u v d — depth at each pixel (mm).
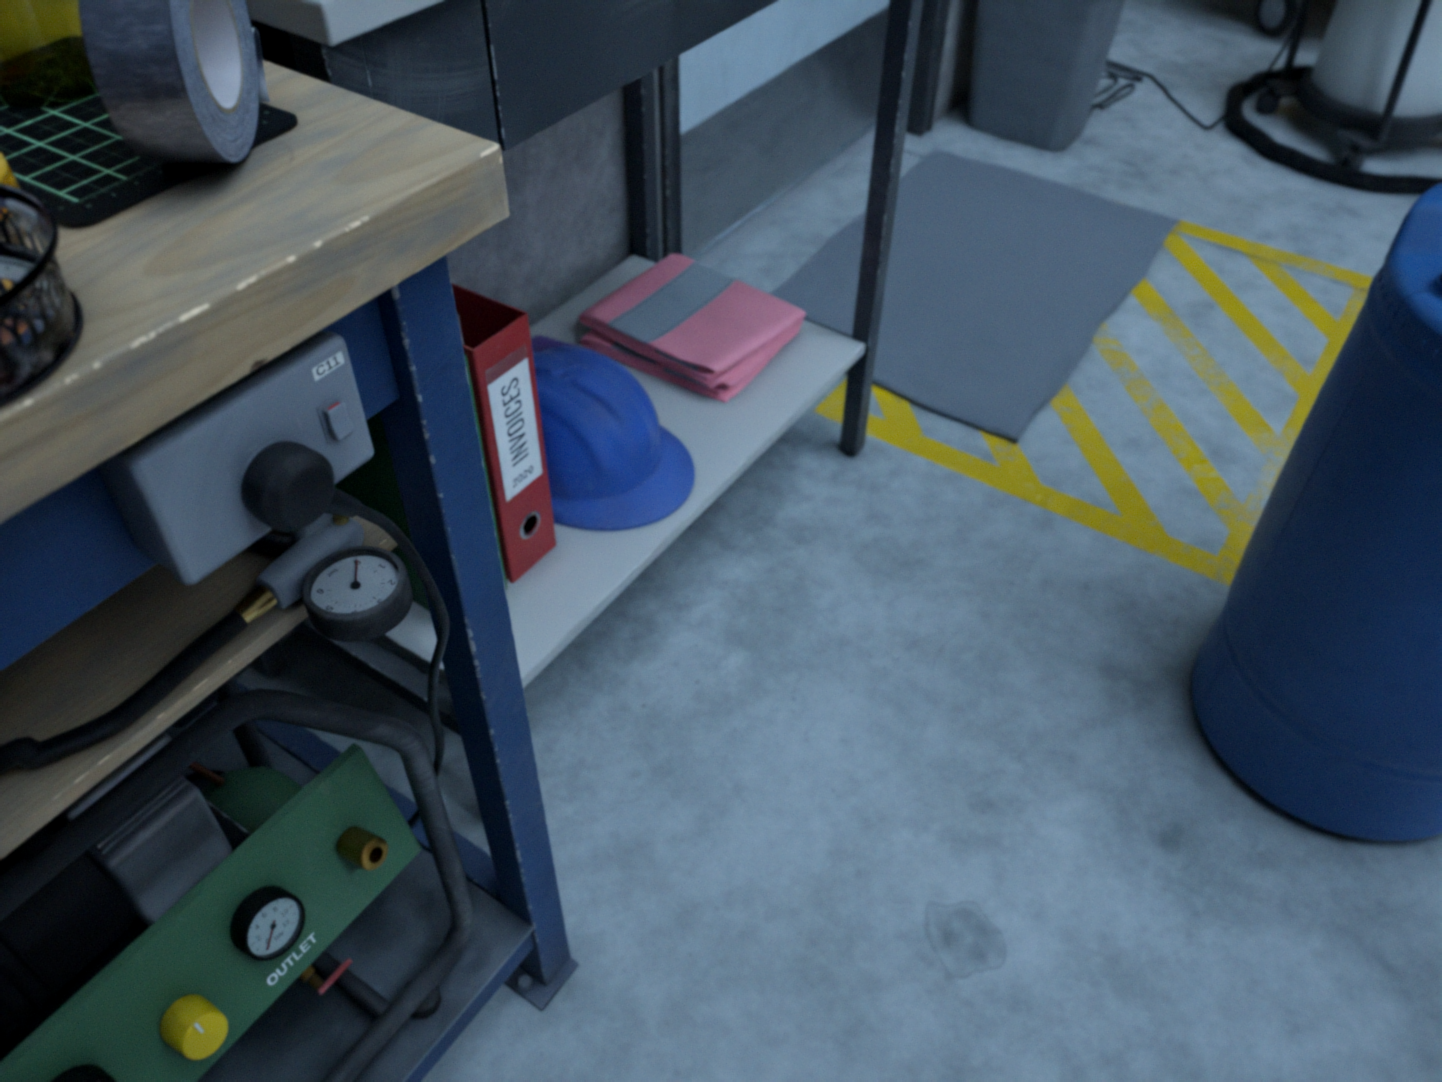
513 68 804
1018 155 2523
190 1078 782
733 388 1533
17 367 408
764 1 1036
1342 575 1111
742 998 1164
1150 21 3106
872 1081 1108
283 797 964
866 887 1255
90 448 440
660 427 1456
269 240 493
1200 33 3050
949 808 1328
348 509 557
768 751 1381
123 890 813
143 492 476
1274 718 1265
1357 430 1059
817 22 2195
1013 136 2565
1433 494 1001
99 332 442
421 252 546
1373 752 1191
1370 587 1089
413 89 738
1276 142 2505
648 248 1765
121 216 506
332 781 838
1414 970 1196
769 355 1571
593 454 1308
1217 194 2407
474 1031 1137
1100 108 2687
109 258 481
